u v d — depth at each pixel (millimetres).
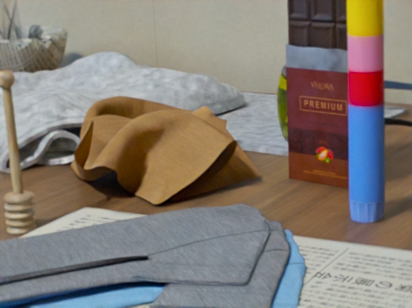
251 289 575
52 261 626
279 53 1137
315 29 764
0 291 588
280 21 1127
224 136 777
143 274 595
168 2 1198
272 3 1127
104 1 1247
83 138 790
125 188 790
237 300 563
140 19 1225
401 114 993
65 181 832
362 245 651
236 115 1011
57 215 749
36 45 1152
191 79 1006
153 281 606
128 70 1023
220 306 558
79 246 650
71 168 844
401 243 660
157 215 703
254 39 1150
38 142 879
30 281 602
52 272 608
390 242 662
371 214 699
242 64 1166
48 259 630
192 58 1199
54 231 708
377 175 692
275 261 616
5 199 707
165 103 976
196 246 640
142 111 884
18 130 884
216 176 798
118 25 1244
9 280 599
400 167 825
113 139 779
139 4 1221
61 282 590
